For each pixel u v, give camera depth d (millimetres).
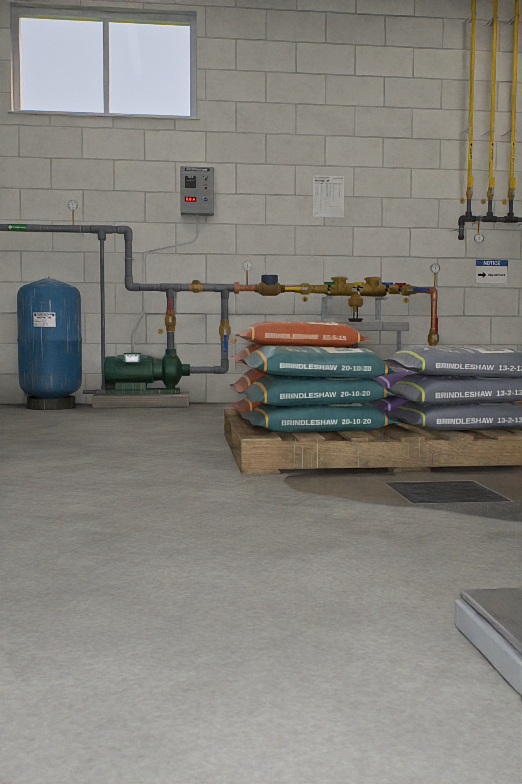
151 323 5046
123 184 4954
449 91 5144
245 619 1286
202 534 1821
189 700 1003
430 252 5218
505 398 2821
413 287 5071
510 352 2827
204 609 1331
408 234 5191
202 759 865
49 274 4947
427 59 5110
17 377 4977
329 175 5099
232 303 5095
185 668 1098
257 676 1074
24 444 3237
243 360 2949
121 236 4979
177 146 4973
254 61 4985
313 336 3136
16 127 4852
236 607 1341
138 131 4938
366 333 5214
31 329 4548
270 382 2727
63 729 929
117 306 5012
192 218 5021
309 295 5149
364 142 5108
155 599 1379
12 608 1332
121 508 2082
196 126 4976
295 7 4986
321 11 5007
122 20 4959
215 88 4971
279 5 4974
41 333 4540
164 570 1546
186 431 3678
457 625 1224
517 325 5330
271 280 4927
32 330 4546
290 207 5087
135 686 1042
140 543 1741
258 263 5093
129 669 1094
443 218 5210
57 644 1180
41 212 4911
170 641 1193
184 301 5058
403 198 5168
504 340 5328
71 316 4623
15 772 838
